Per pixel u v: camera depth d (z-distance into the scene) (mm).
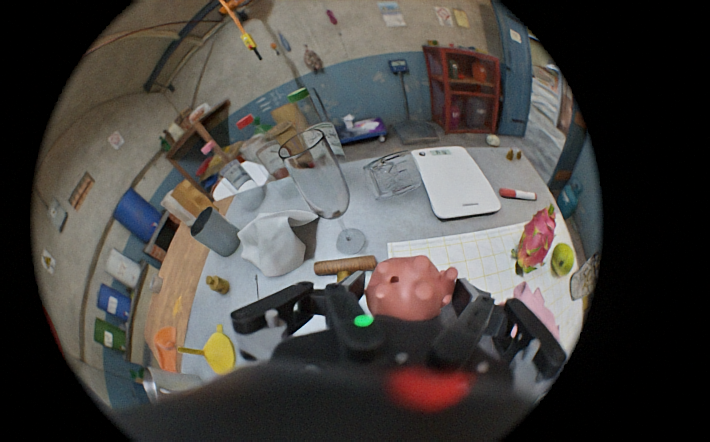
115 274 817
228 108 1995
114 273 806
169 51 702
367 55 1242
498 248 172
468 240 213
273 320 62
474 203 223
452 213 237
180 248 623
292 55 1345
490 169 249
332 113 2024
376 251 284
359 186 388
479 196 223
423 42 858
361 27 927
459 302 73
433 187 283
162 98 1505
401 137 1625
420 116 1754
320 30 1032
